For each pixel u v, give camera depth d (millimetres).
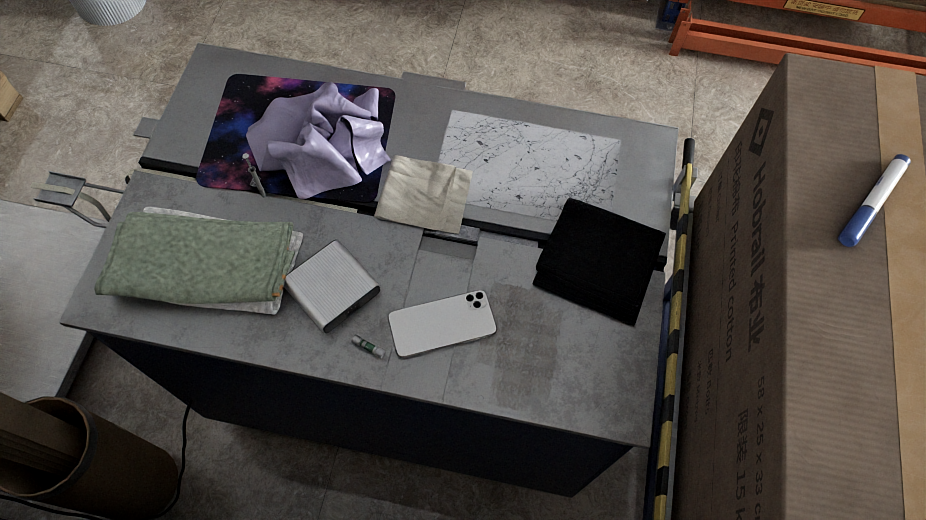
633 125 1232
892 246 731
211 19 2318
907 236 737
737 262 871
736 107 2198
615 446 1063
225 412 1509
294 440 1719
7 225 1872
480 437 1204
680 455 954
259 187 1124
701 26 2229
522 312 1071
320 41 2285
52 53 2241
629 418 1003
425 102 1245
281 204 1148
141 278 1040
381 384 1018
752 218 847
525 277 1098
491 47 2287
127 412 1742
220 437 1719
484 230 1141
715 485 794
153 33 2286
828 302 702
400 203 1148
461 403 1008
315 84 1255
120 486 1405
